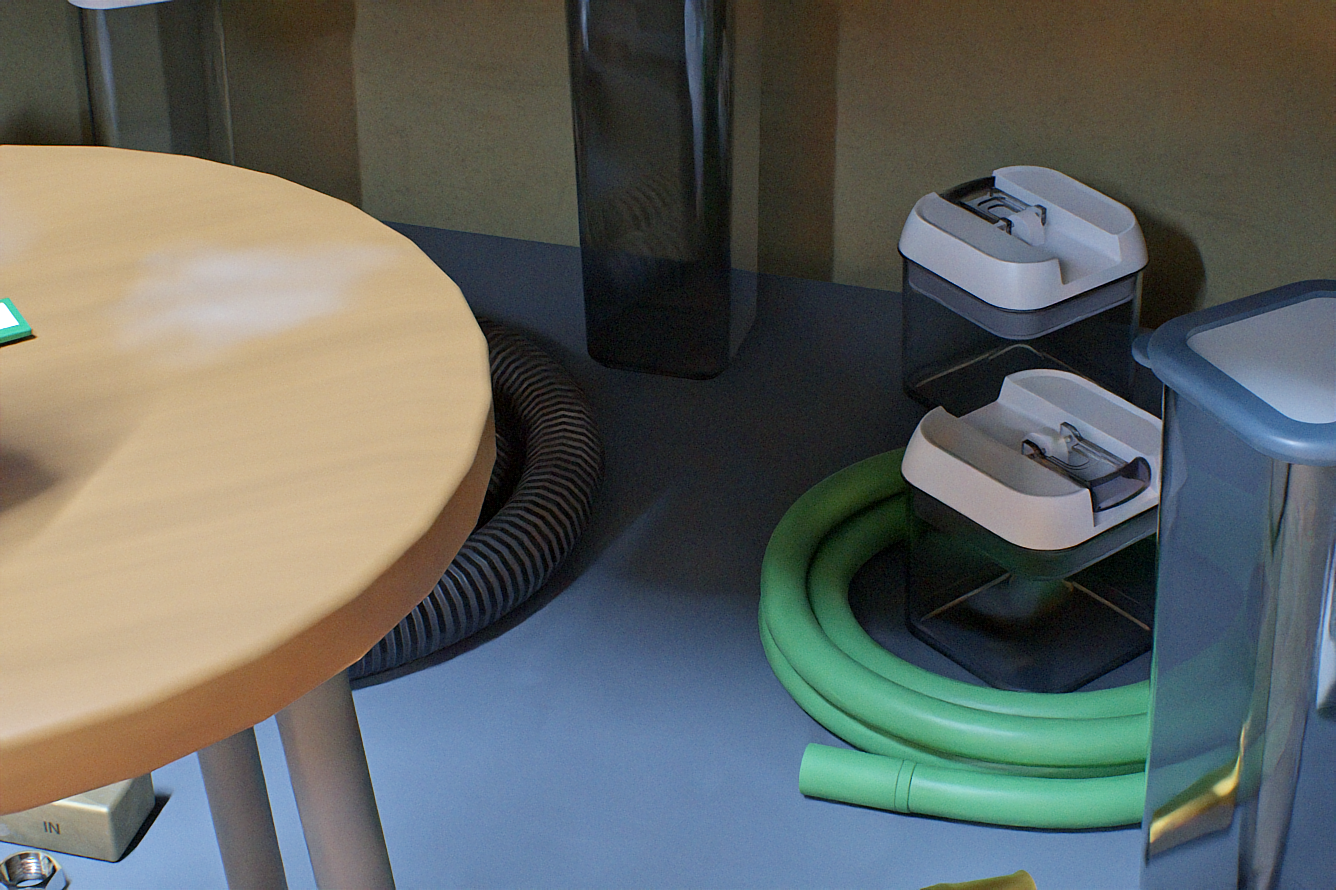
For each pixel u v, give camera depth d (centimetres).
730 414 163.7
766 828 132.7
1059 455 139.3
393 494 77.1
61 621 72.1
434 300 86.2
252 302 85.9
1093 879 129.1
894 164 175.9
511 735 138.9
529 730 139.3
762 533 153.4
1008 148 172.9
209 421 80.1
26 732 68.9
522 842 132.1
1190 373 109.7
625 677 142.8
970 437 139.5
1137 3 165.8
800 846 131.5
